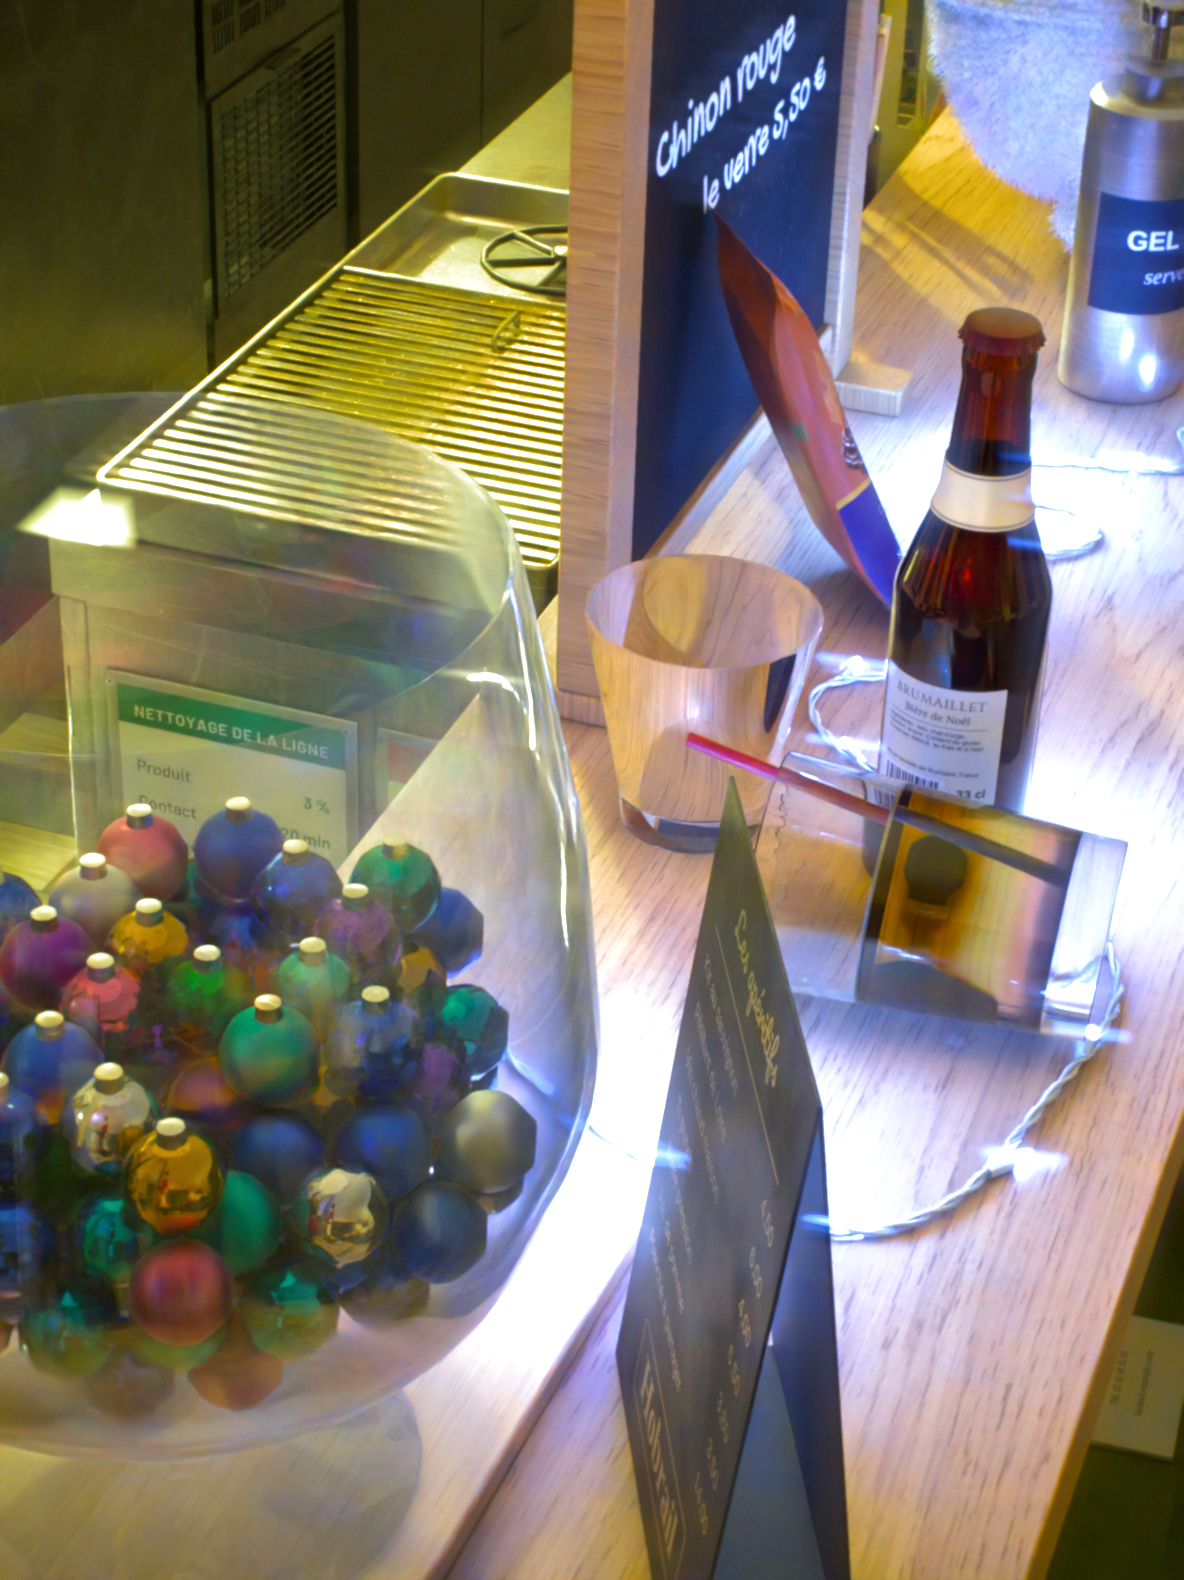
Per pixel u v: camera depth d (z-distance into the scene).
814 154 1.476
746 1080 0.829
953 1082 1.112
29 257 3.365
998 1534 0.927
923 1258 1.031
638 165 1.198
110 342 3.588
